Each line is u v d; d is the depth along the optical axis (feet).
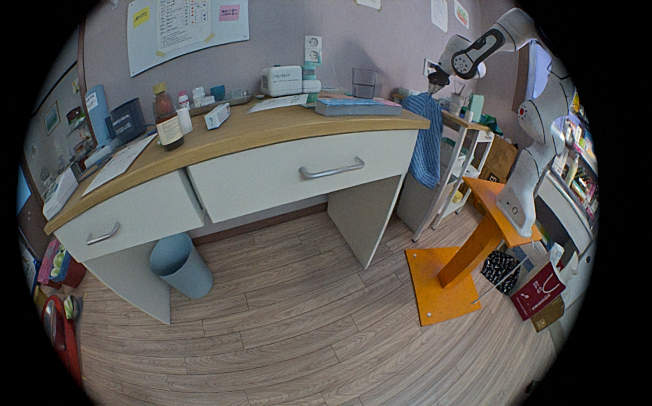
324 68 2.069
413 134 1.265
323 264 2.961
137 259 1.786
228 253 3.103
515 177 1.049
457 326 1.813
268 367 1.714
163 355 1.506
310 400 1.361
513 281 1.788
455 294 2.216
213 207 1.029
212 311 2.261
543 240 1.387
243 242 3.301
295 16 1.442
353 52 1.998
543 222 1.914
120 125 1.009
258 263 2.972
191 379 1.356
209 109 1.380
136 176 0.657
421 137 2.338
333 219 3.631
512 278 1.858
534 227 0.979
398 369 1.565
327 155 1.113
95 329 1.172
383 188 1.958
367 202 2.345
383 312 2.267
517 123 2.252
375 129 1.064
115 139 1.168
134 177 0.653
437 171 2.461
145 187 0.749
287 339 2.040
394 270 2.790
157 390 0.979
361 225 2.640
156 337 1.697
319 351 1.907
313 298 2.516
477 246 1.699
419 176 2.604
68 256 1.485
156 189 0.791
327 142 1.053
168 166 0.725
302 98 1.201
